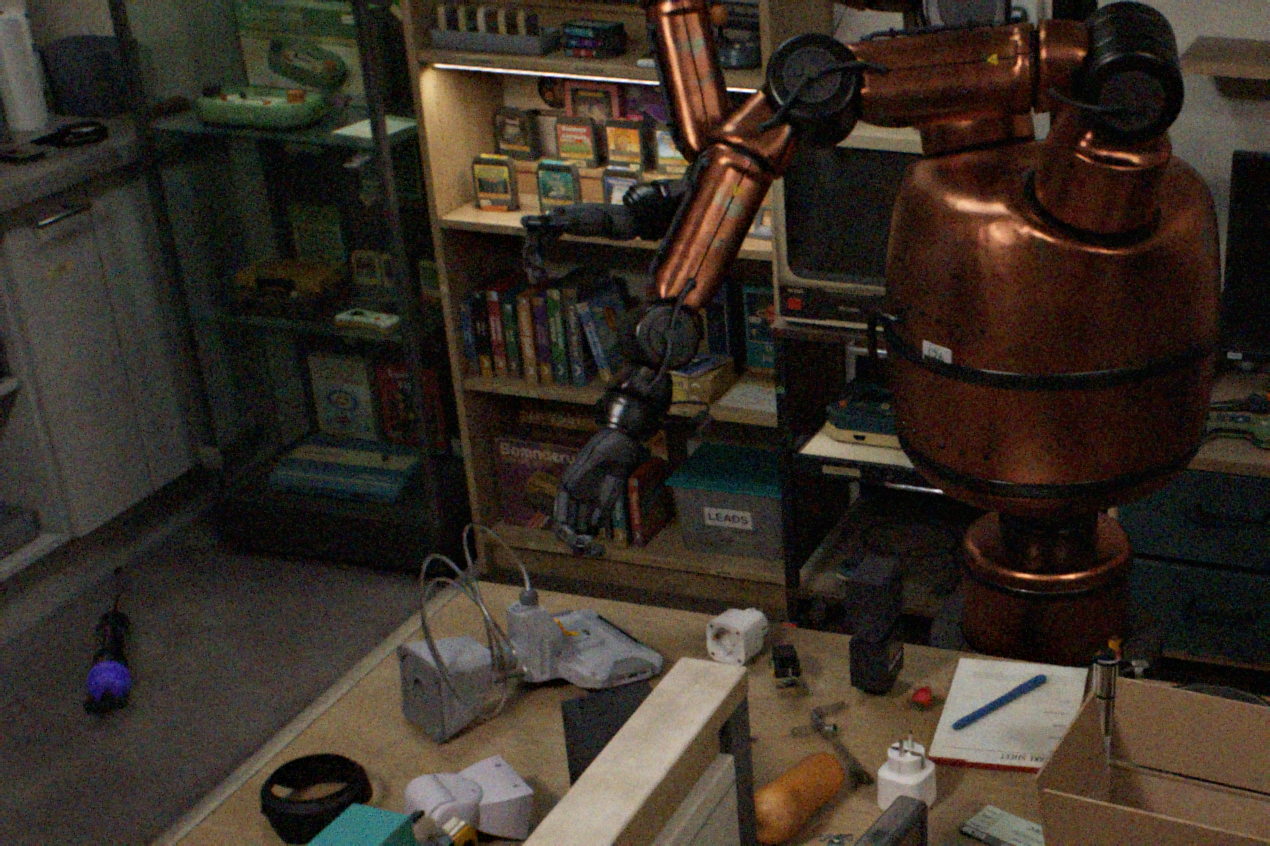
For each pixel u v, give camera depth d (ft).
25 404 11.581
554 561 12.694
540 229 6.585
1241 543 10.691
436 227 11.609
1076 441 6.887
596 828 4.289
